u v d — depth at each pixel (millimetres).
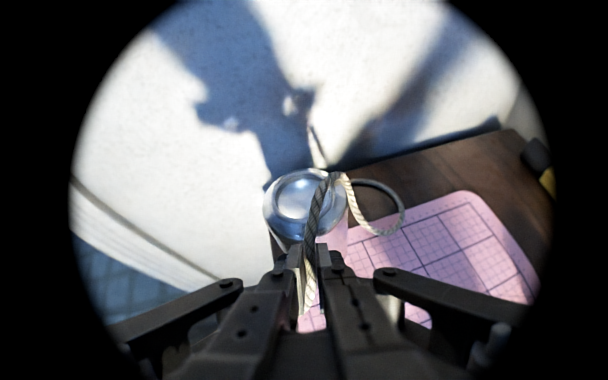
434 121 323
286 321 60
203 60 186
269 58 201
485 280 202
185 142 248
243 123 250
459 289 59
